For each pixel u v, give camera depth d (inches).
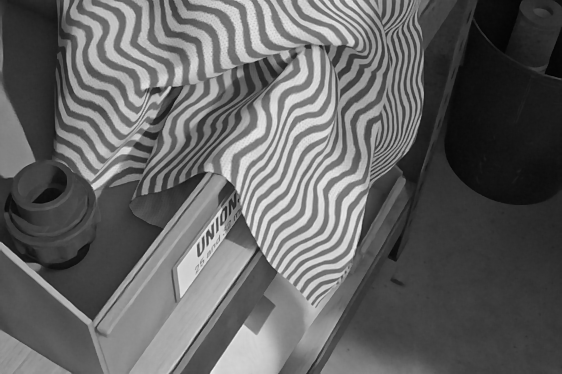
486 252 42.40
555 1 42.91
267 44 16.55
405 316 39.79
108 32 17.17
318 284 19.57
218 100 18.26
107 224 17.59
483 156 42.43
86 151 17.24
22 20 21.76
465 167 44.32
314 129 17.45
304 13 16.86
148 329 15.51
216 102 18.21
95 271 16.82
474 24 37.92
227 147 15.61
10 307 14.42
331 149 18.67
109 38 17.05
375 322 39.52
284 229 17.71
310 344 32.99
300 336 30.85
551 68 45.87
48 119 19.47
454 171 45.65
